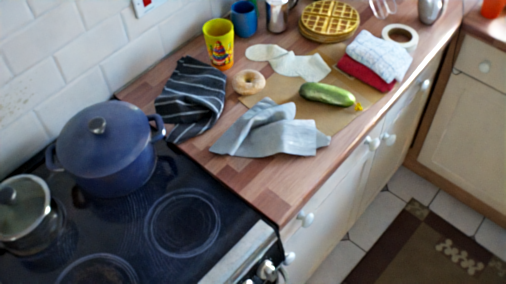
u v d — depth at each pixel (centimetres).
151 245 93.2
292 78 120.8
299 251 130.3
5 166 104.6
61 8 95.5
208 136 110.0
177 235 94.4
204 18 134.1
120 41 113.7
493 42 129.8
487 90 143.9
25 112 101.9
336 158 103.5
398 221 189.0
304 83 113.3
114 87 120.3
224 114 114.3
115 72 117.8
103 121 96.2
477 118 154.5
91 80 112.8
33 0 89.3
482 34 131.0
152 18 118.1
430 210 191.1
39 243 91.4
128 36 115.0
